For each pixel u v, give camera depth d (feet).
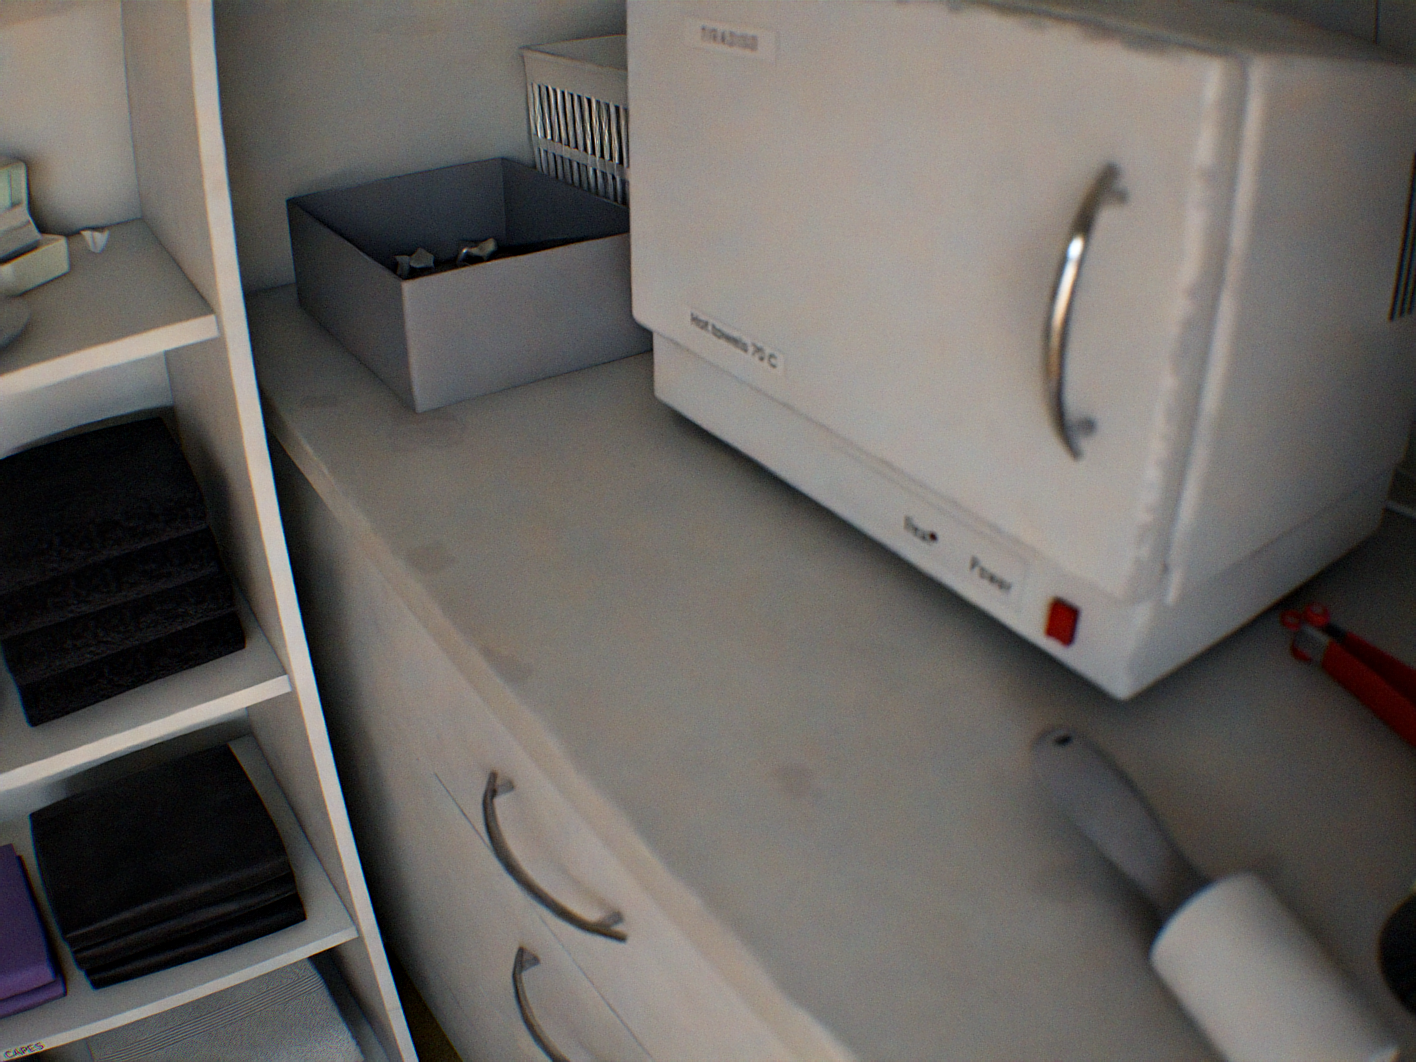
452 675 2.517
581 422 2.722
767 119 1.994
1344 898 1.444
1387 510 2.389
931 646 1.986
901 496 2.079
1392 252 1.724
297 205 3.317
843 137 1.849
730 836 1.609
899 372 1.911
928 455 1.911
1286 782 1.663
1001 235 1.636
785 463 2.354
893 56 1.697
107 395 3.407
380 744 3.433
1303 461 1.794
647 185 2.378
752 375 2.266
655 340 2.638
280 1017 3.773
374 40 3.450
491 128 3.821
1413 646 1.949
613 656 1.963
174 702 2.845
